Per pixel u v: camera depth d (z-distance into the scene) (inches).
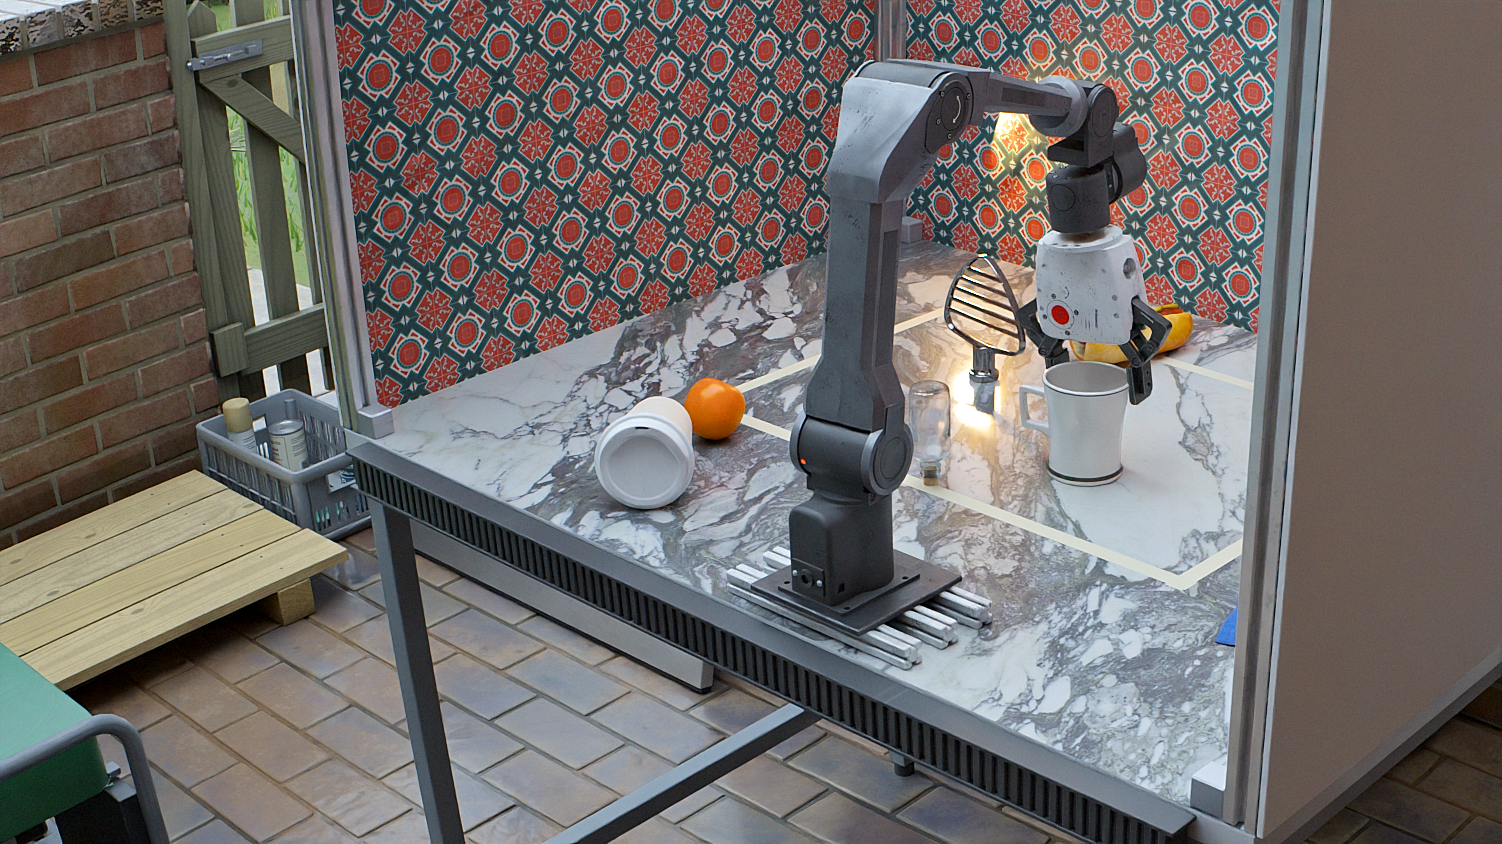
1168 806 55.63
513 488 70.93
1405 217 48.37
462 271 77.55
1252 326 88.51
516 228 79.11
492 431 75.34
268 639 124.52
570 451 73.95
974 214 95.35
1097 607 65.23
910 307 89.18
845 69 91.92
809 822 110.57
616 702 120.57
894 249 58.34
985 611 63.44
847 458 60.07
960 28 90.79
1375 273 48.10
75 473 133.95
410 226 74.45
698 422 74.04
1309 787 55.64
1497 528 60.63
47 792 84.29
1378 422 51.14
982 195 94.52
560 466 72.74
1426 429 53.76
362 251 72.92
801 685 61.74
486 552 69.99
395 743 114.71
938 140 57.47
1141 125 87.22
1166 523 70.97
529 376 80.39
